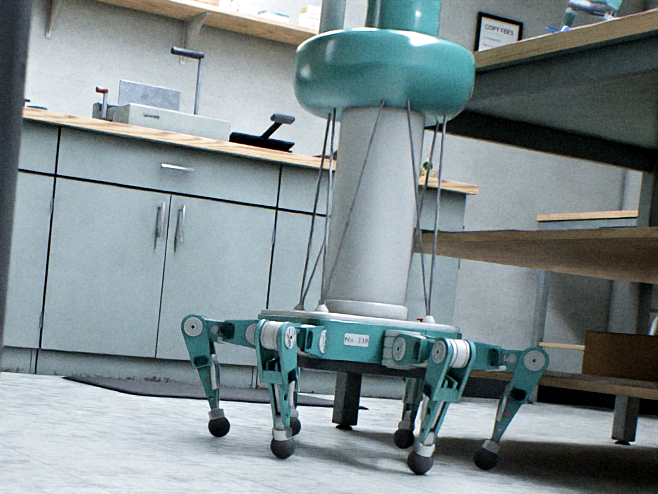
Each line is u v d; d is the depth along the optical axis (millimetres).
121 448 2181
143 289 4371
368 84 2319
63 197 4205
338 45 2335
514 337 5986
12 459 1880
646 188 3538
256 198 4541
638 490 2326
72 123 4129
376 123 2339
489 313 5903
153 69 5004
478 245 2807
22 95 288
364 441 2821
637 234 2288
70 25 4829
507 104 3065
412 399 2713
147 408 3180
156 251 4380
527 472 2465
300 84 2451
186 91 5079
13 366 4207
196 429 2707
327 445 2630
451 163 5719
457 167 5736
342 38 2331
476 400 5600
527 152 5914
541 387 6089
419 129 2400
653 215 3526
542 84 2552
